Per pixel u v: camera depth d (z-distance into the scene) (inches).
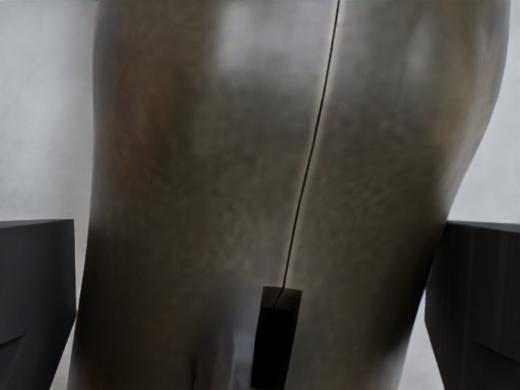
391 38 4.07
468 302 4.43
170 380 4.54
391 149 4.20
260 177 4.22
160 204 4.41
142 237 4.49
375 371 4.59
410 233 4.43
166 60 4.17
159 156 4.33
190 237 4.37
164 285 4.46
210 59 4.10
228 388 4.35
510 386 4.20
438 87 4.13
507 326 3.98
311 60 4.06
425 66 4.10
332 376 4.48
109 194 4.60
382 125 4.15
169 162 4.32
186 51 4.13
